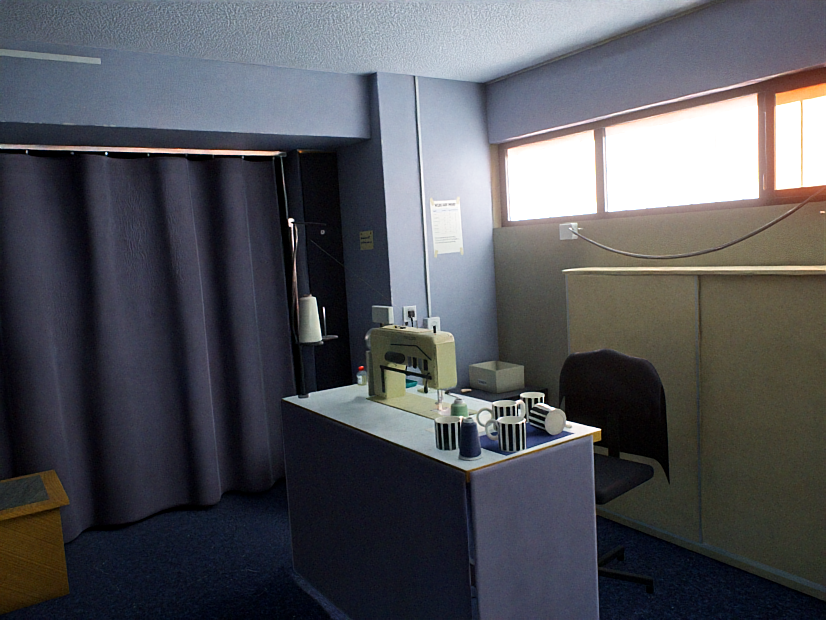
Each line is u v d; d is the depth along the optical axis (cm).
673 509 295.3
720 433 275.0
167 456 371.4
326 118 349.9
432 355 241.2
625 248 326.0
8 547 276.3
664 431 267.0
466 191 391.6
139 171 354.6
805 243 257.0
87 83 286.2
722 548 279.8
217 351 387.7
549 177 374.8
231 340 382.0
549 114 357.3
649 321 295.3
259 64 328.0
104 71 289.7
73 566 316.2
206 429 371.7
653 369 263.4
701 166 299.1
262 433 390.5
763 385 258.0
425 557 203.9
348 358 409.2
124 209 352.1
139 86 298.0
